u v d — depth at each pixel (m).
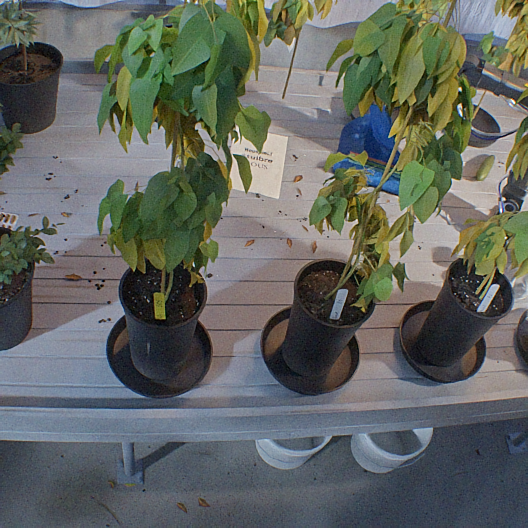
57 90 1.620
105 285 1.383
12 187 1.511
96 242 1.453
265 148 1.759
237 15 0.660
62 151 1.619
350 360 1.372
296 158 1.756
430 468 2.050
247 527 1.823
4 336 1.184
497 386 1.398
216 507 1.847
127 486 1.835
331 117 1.909
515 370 1.439
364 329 1.440
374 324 1.450
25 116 1.578
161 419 1.173
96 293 1.365
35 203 1.492
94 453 1.880
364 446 1.924
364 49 0.743
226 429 1.244
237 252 1.510
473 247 1.156
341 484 1.965
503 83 1.405
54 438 1.202
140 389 1.239
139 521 1.772
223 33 0.632
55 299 1.335
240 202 1.614
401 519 1.917
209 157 0.844
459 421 1.387
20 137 0.940
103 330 1.315
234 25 0.637
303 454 1.826
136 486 1.841
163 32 0.777
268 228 1.576
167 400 1.239
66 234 1.455
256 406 1.268
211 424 1.216
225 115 0.696
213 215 0.863
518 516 1.976
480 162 1.915
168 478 1.878
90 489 1.804
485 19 2.766
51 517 1.721
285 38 1.628
